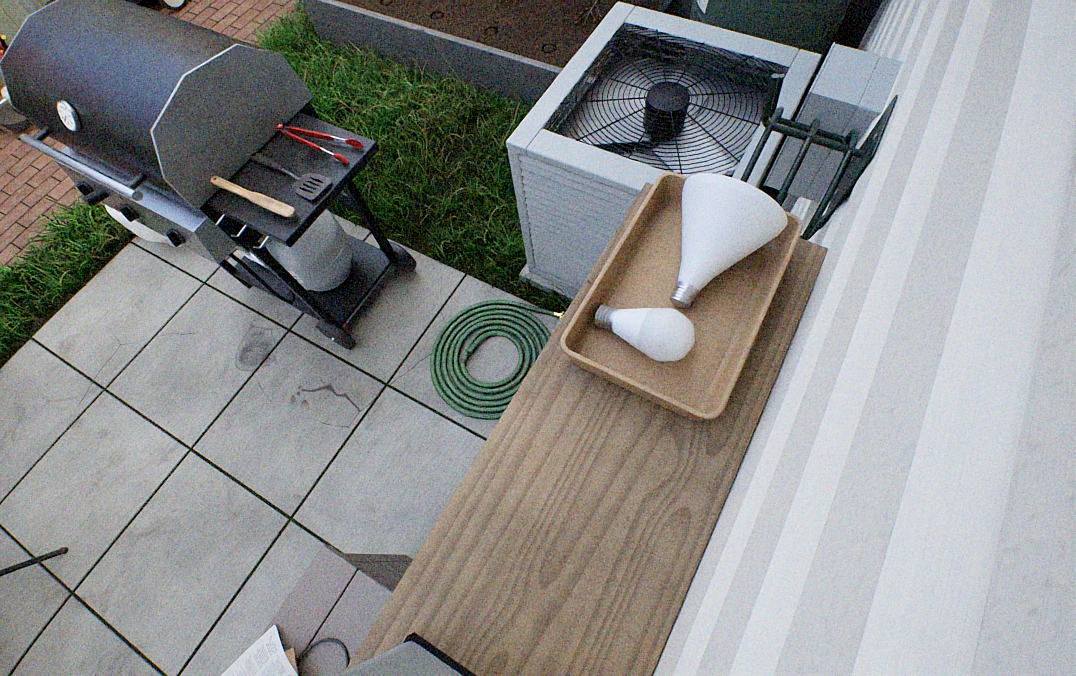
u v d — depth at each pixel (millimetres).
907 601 160
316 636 1041
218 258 1310
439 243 2089
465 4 2508
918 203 352
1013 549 125
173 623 1602
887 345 268
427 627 431
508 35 2376
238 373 1969
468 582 444
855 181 647
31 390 2002
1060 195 196
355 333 2009
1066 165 201
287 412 1885
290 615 1061
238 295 2127
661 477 471
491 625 429
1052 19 266
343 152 1243
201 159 1142
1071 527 112
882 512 193
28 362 2059
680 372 510
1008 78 281
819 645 190
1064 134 212
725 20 1714
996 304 196
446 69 2499
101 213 2322
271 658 1006
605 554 446
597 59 1522
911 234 338
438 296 2055
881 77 727
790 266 557
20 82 1176
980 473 162
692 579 435
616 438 490
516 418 505
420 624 433
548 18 2406
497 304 2012
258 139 1245
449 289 2066
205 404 1922
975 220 237
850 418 288
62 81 1114
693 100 1574
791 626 220
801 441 332
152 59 1067
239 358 1997
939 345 213
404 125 2387
